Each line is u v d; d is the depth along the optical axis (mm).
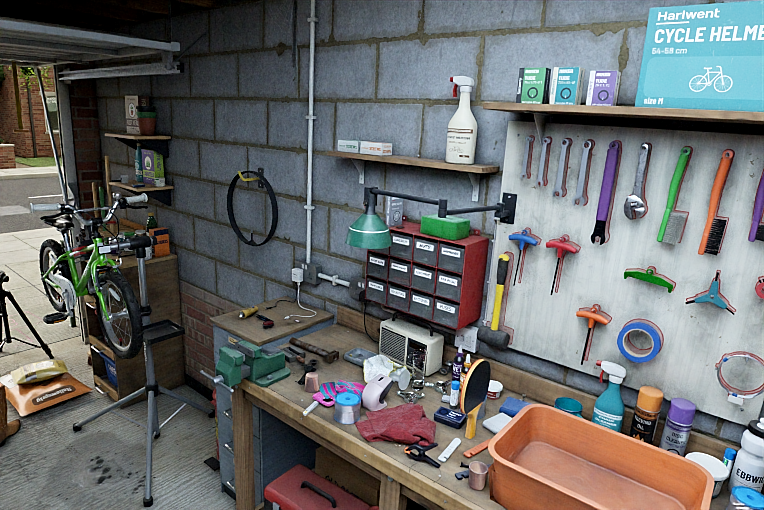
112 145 3483
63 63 3165
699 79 1106
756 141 1186
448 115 1760
